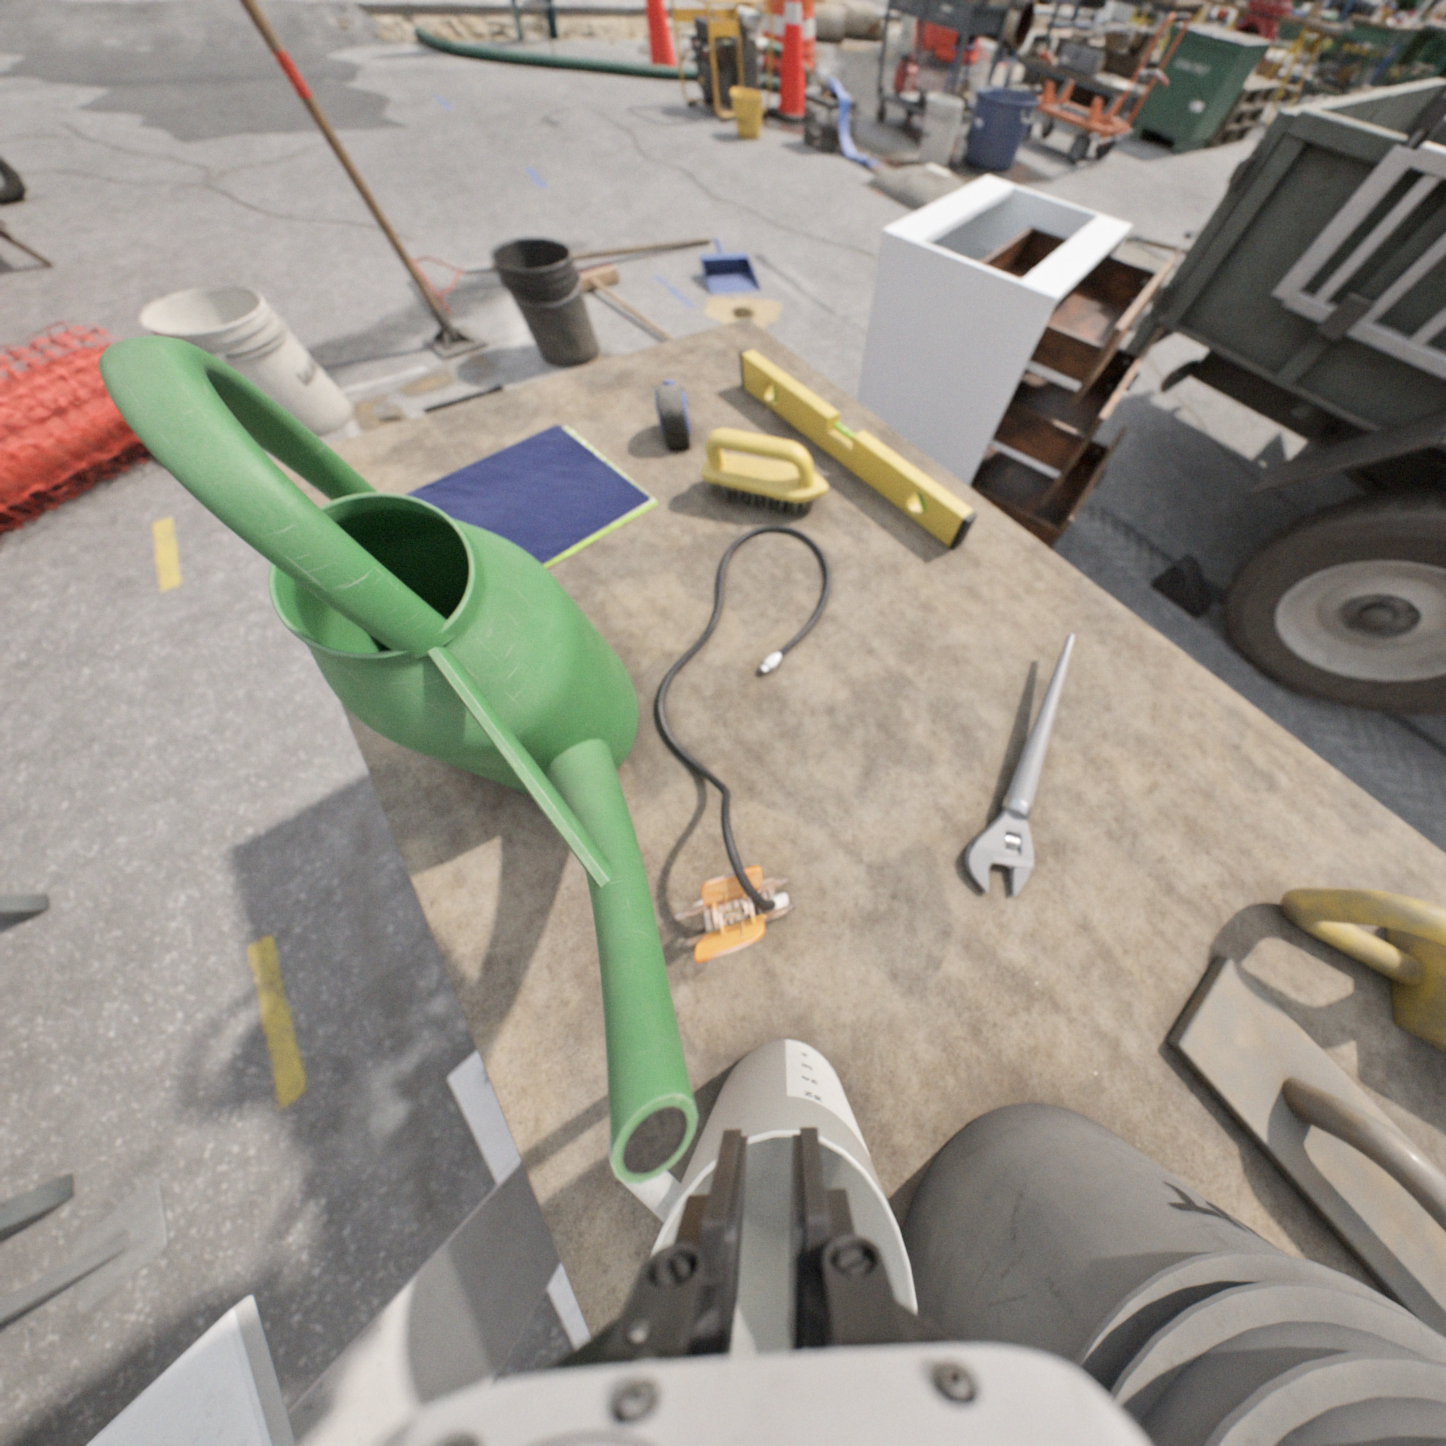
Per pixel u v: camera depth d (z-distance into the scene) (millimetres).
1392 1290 272
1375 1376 129
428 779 376
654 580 497
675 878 357
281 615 221
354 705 245
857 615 498
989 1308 194
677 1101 110
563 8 5700
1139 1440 51
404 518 295
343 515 264
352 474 306
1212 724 470
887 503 591
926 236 1006
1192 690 489
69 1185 744
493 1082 291
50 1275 649
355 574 189
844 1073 308
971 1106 306
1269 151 1041
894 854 380
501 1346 358
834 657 469
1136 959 358
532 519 521
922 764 421
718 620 479
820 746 421
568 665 287
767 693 442
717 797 390
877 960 342
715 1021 316
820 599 504
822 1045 315
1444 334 1010
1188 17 3532
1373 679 1259
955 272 982
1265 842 414
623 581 492
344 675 230
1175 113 4612
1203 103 4441
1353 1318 151
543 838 362
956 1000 334
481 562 257
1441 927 289
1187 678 496
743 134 3707
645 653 452
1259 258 1155
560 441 590
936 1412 52
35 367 1320
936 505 535
